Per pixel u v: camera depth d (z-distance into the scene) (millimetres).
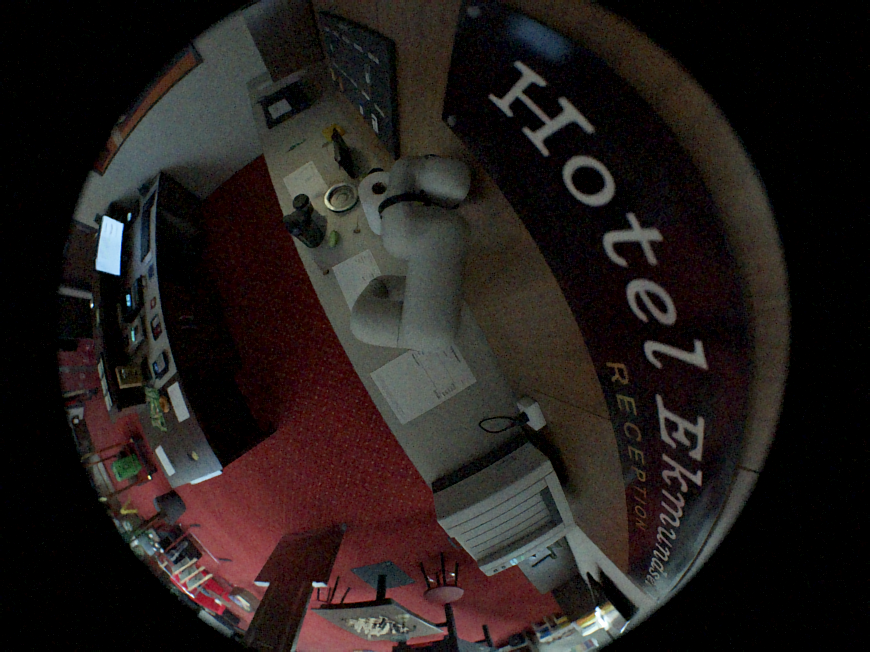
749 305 65
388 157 772
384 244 354
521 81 143
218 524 1587
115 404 607
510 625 1648
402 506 1724
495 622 1651
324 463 1715
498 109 199
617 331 226
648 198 117
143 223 956
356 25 256
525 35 91
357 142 916
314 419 1729
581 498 622
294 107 859
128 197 835
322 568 1090
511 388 898
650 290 158
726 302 80
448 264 334
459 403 887
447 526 619
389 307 422
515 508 675
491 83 174
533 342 536
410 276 348
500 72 152
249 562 1571
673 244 115
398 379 881
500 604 1681
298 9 239
